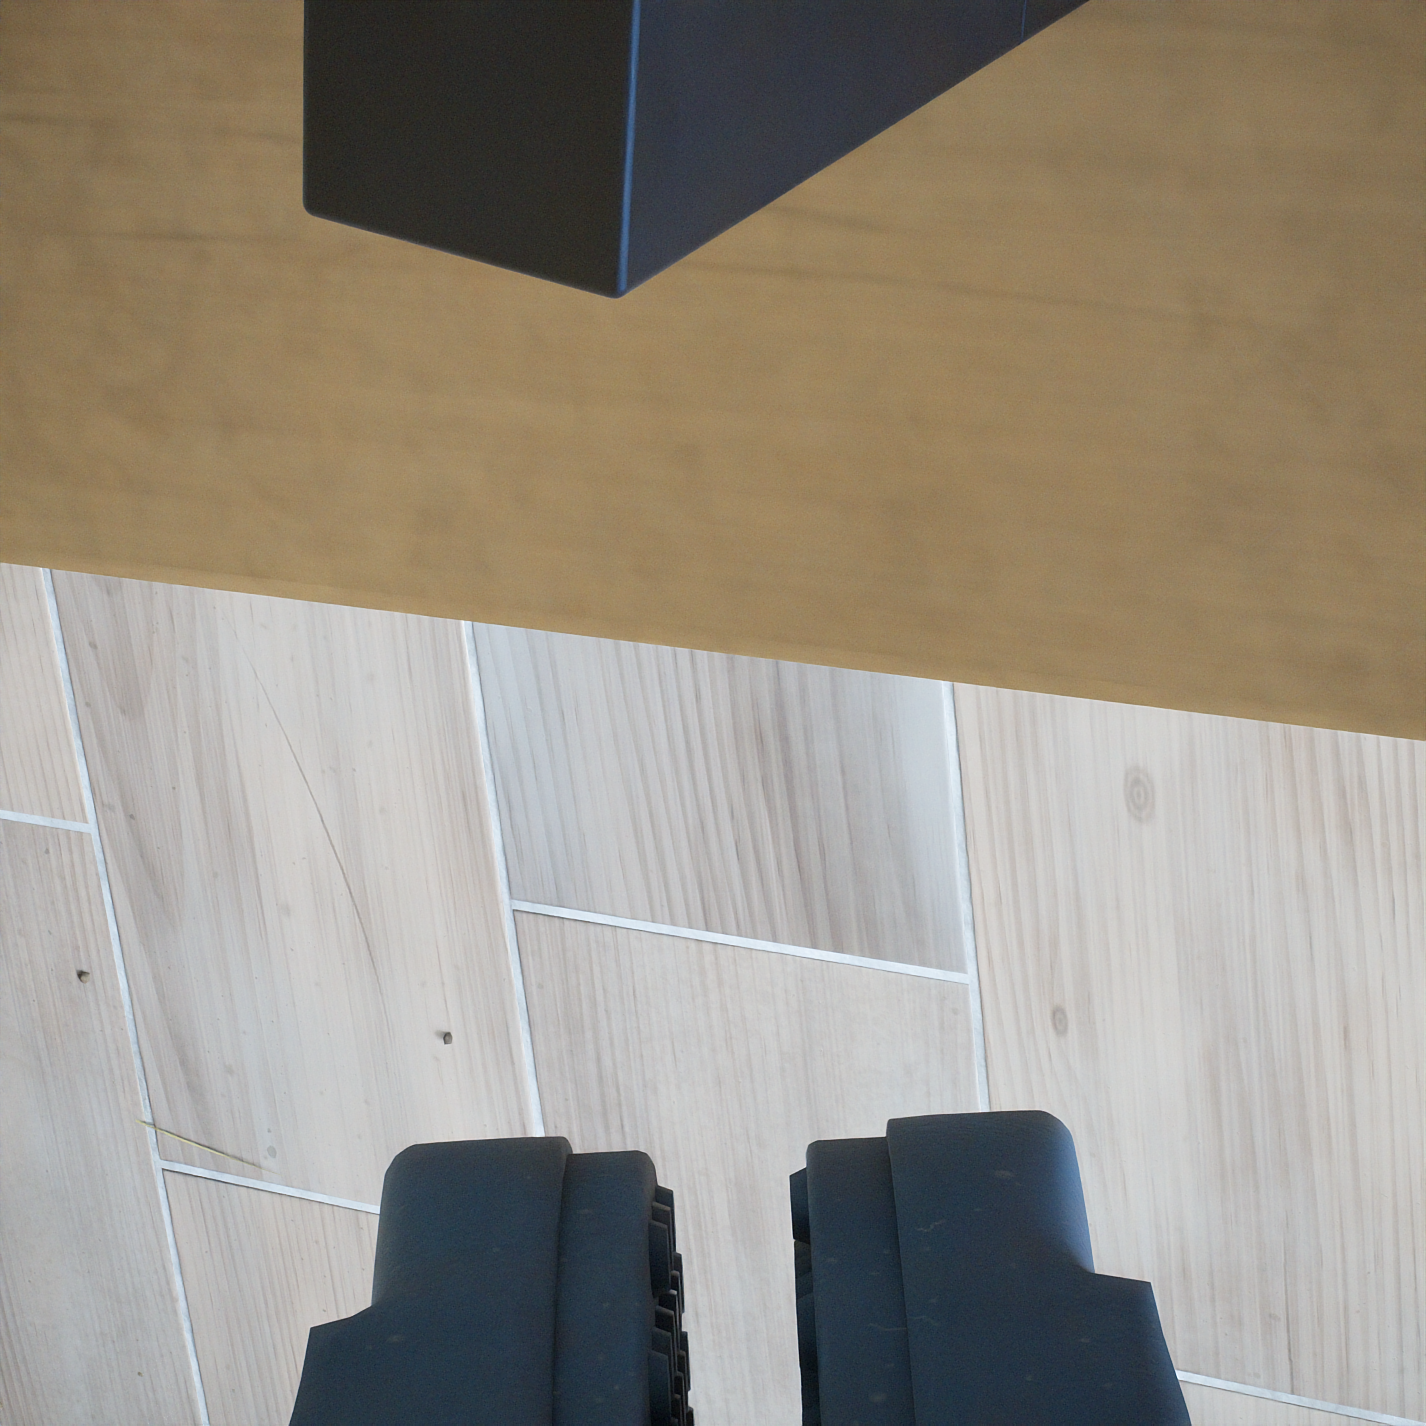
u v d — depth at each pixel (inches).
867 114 9.61
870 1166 6.17
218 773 61.98
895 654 12.59
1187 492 11.83
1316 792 52.34
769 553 12.67
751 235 12.21
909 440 12.24
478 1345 5.74
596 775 58.24
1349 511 11.59
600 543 12.98
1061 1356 5.65
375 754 60.20
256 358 13.37
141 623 61.46
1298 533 11.70
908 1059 57.58
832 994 57.78
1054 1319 5.74
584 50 8.52
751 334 12.36
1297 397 11.52
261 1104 64.57
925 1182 6.05
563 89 8.59
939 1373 5.62
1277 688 11.96
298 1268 65.74
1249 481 11.71
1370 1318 55.44
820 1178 6.14
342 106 8.90
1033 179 11.65
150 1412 69.11
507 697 58.46
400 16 8.72
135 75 13.13
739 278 12.29
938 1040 57.17
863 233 12.01
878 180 11.91
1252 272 11.43
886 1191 6.09
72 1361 69.57
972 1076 57.13
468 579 13.32
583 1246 5.99
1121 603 12.10
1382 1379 55.78
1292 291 11.39
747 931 58.06
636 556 12.93
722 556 12.77
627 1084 60.47
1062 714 53.80
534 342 12.78
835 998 57.78
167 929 63.96
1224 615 11.94
